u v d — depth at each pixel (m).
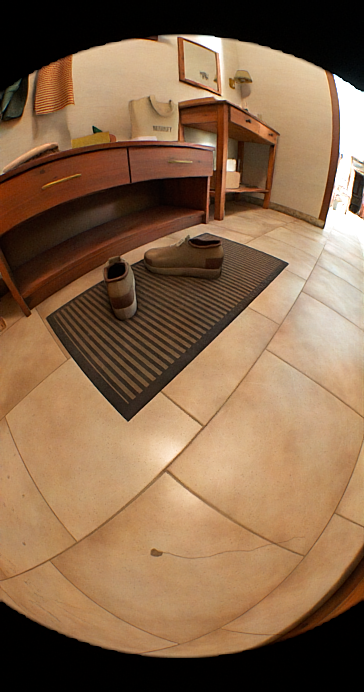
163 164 0.533
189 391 0.370
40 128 0.261
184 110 0.531
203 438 0.313
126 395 0.360
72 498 0.235
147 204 0.976
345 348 0.421
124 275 0.406
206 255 0.529
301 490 0.235
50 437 0.303
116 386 0.372
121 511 0.232
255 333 0.458
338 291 0.592
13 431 0.299
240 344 0.438
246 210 1.287
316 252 0.819
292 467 0.266
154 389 0.369
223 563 0.167
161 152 0.486
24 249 0.615
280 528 0.197
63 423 0.324
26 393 0.360
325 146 0.624
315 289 0.587
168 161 0.535
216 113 0.481
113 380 0.380
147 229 0.731
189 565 0.168
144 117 0.421
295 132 0.688
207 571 0.158
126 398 0.356
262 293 0.557
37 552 0.138
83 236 0.747
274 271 0.637
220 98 0.575
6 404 0.337
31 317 0.526
